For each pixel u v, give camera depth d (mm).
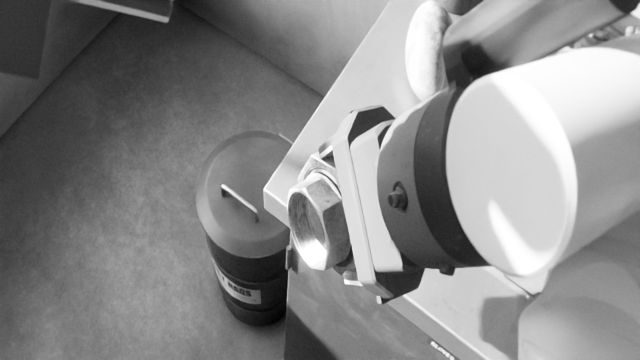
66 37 1838
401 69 714
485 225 189
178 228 1609
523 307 561
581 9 176
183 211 1637
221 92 1860
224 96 1852
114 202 1643
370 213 344
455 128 193
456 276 576
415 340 696
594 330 219
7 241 1567
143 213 1629
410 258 297
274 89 1873
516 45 209
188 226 1614
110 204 1639
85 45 1948
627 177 162
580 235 159
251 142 1201
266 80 1891
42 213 1616
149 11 241
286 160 638
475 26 227
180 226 1613
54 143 1741
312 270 768
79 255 1556
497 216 182
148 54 1936
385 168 287
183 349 1440
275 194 616
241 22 1894
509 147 169
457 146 195
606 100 161
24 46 218
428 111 259
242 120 1805
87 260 1549
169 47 1955
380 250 340
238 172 1159
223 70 1908
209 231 1109
